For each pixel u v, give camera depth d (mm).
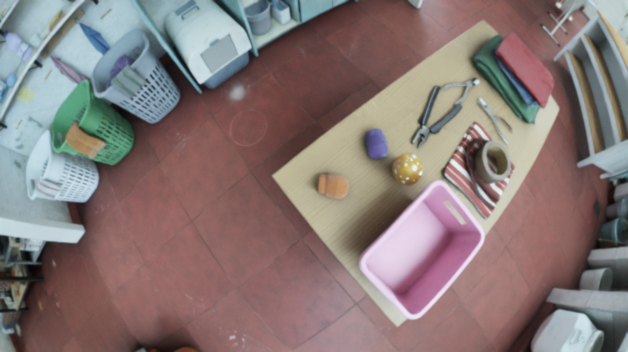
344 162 582
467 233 475
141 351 1075
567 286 1118
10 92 478
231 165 1379
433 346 1121
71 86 996
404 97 618
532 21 1710
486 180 531
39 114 868
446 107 612
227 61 1346
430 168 575
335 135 597
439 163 578
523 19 1703
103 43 964
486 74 626
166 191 1353
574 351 562
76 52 872
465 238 481
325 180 536
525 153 580
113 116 1196
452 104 614
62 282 1192
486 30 688
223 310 1199
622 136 787
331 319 1186
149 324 1164
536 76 535
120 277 1229
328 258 1260
